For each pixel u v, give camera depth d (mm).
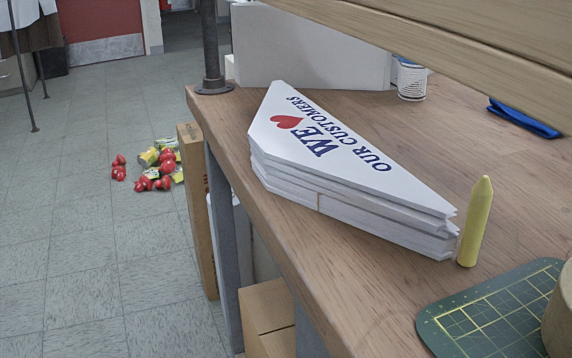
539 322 316
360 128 658
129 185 2348
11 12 2646
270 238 461
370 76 795
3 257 1802
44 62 4199
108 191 2297
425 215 395
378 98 770
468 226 369
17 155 2724
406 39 188
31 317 1499
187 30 6065
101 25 4532
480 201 353
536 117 130
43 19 3257
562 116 120
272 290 932
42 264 1771
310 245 422
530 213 454
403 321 335
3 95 3873
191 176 1353
